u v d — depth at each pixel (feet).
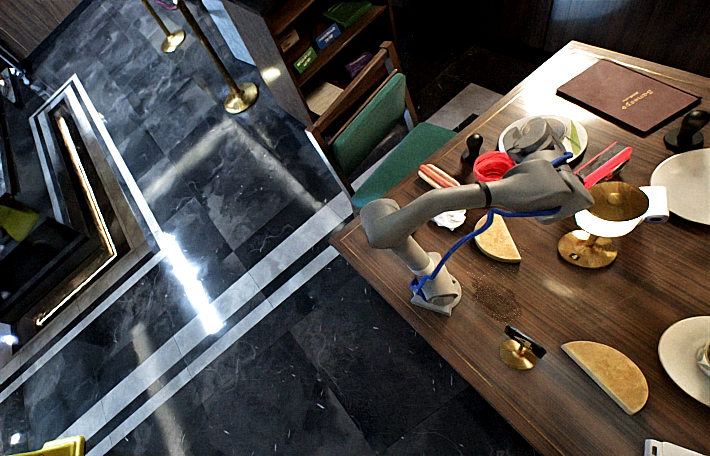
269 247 7.163
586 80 3.422
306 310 6.255
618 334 2.633
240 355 6.474
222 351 6.675
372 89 7.561
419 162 4.798
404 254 2.438
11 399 8.789
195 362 6.844
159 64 12.548
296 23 7.337
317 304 6.209
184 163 9.577
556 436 2.558
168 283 8.015
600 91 3.328
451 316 3.128
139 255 8.857
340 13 6.673
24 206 7.623
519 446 4.383
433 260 2.959
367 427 5.139
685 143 2.897
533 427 2.626
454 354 3.007
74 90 15.000
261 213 7.626
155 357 7.327
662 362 2.441
